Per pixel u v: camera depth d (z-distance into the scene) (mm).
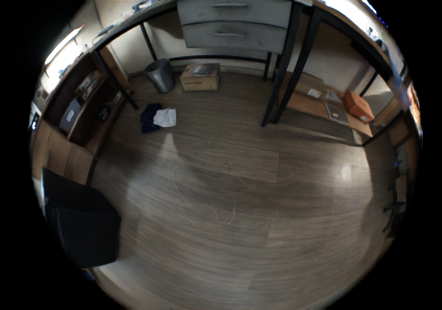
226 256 440
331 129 746
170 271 369
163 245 460
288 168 645
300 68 390
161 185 631
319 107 647
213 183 633
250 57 885
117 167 683
